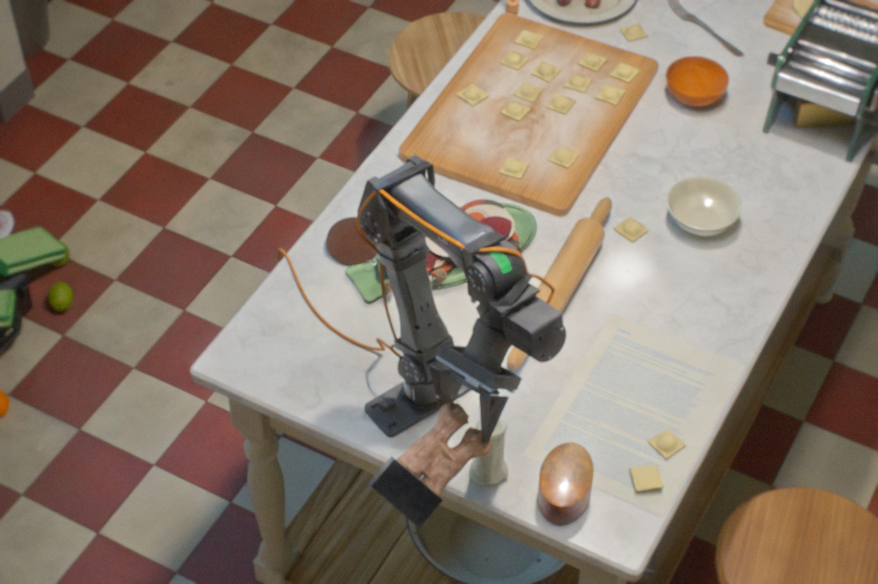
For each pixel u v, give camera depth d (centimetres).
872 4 318.3
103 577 324.7
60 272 380.8
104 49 436.1
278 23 444.4
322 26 443.8
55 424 350.5
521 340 209.1
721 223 277.5
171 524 333.4
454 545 306.7
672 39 312.9
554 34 310.4
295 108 420.9
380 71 431.3
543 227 278.1
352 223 274.4
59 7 448.0
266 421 266.0
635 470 242.1
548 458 238.3
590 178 286.4
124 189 399.8
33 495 337.9
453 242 209.3
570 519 236.0
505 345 214.4
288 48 437.3
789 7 317.4
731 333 262.3
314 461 344.6
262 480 279.3
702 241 276.2
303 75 429.8
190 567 326.5
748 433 350.9
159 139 412.3
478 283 209.3
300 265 271.4
